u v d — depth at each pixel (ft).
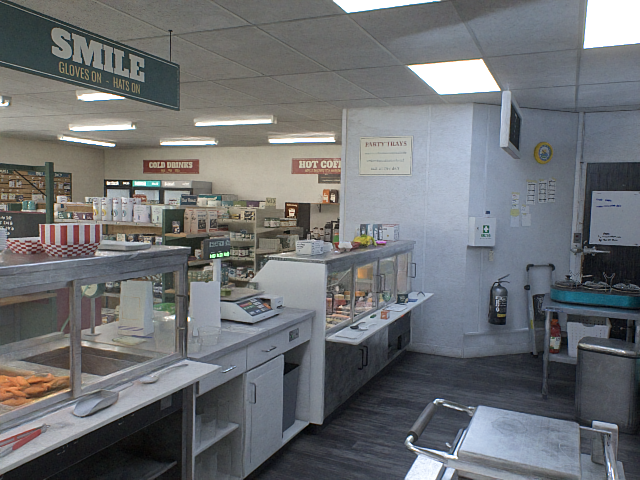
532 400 15.391
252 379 9.996
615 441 4.491
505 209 19.579
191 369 7.858
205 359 8.583
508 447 4.022
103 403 6.255
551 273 20.531
